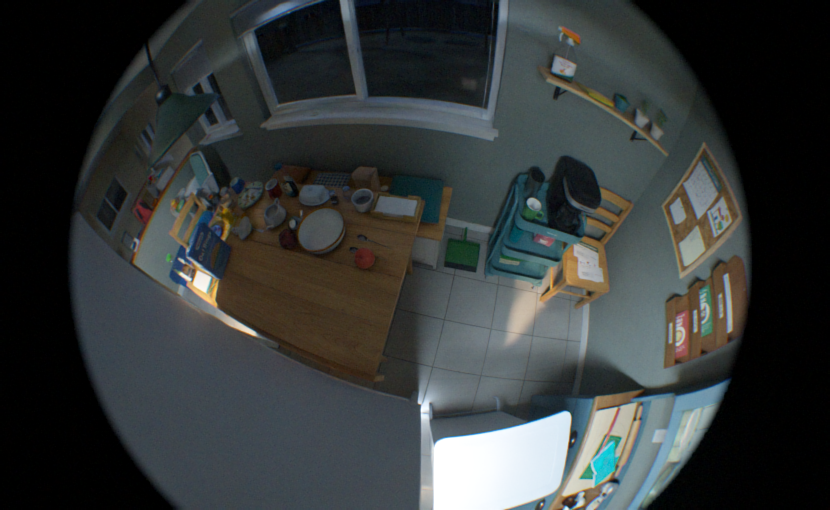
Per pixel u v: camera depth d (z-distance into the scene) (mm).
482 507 416
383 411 522
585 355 1379
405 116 1143
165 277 1521
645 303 830
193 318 532
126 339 88
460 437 565
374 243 1086
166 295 517
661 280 706
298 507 69
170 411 76
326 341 911
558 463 457
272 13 490
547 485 415
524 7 387
